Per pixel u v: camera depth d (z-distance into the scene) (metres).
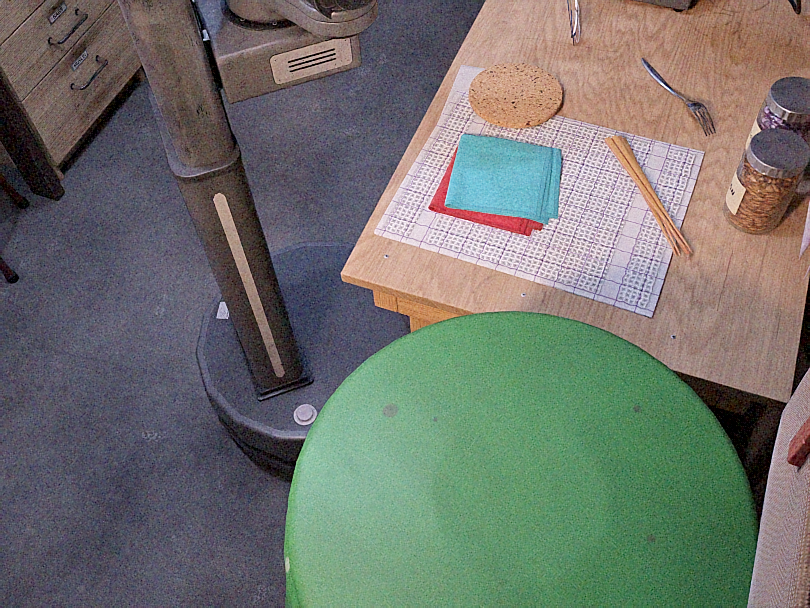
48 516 1.887
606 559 0.683
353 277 1.157
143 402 2.042
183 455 1.957
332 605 0.683
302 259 1.961
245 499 1.888
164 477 1.927
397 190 1.240
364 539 0.707
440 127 1.310
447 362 0.803
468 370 0.795
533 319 0.833
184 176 1.220
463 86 1.365
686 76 1.354
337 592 0.688
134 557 1.824
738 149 1.258
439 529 0.702
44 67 2.261
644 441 0.745
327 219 2.348
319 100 2.628
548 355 0.803
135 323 2.176
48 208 2.419
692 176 1.229
